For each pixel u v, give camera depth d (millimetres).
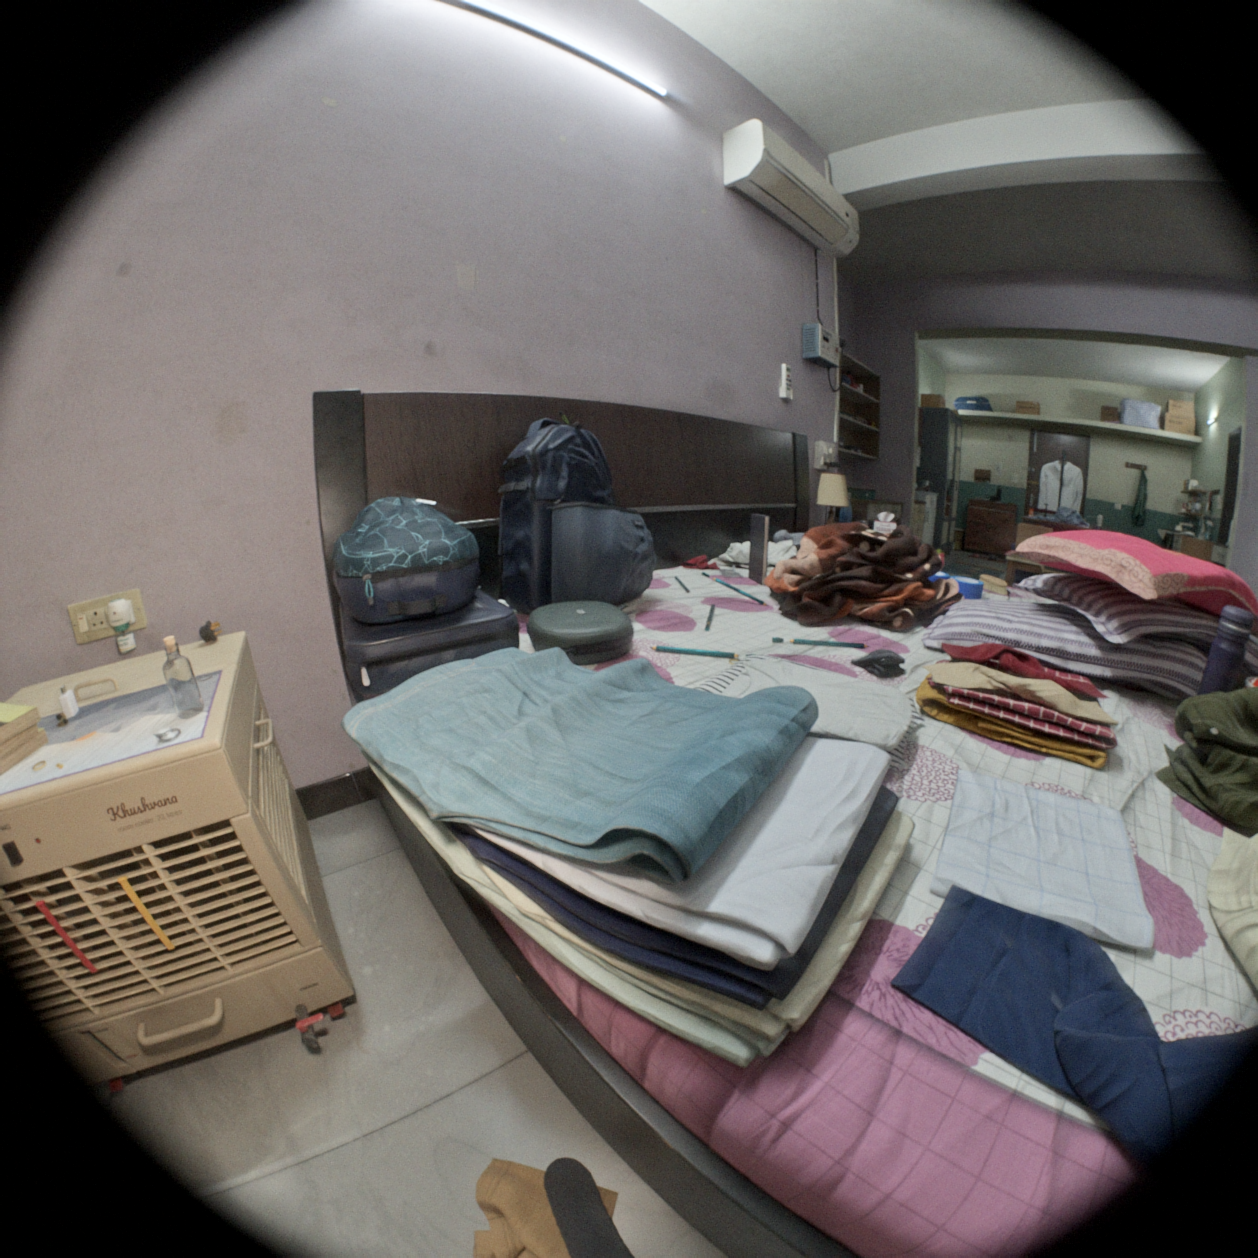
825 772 342
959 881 293
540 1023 342
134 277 428
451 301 948
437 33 567
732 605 1129
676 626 969
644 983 240
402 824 707
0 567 373
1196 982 144
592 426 1269
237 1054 390
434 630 667
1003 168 1242
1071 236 1820
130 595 596
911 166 1527
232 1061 375
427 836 356
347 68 495
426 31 547
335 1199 247
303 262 676
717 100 1229
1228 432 2459
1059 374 4709
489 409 1055
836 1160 138
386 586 611
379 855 916
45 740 279
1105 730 417
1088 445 4824
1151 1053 106
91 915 249
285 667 904
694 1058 208
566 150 969
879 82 1136
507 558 982
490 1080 480
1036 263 2340
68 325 361
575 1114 444
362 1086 420
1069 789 392
